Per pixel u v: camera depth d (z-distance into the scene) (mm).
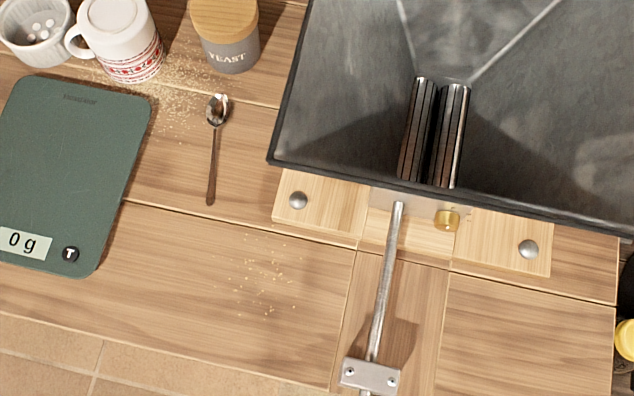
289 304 600
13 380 1384
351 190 624
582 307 599
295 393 1374
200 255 618
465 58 579
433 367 579
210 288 606
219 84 689
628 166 393
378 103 520
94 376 1391
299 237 628
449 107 597
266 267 613
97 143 644
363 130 494
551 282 608
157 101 681
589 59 460
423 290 605
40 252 601
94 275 611
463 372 577
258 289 606
